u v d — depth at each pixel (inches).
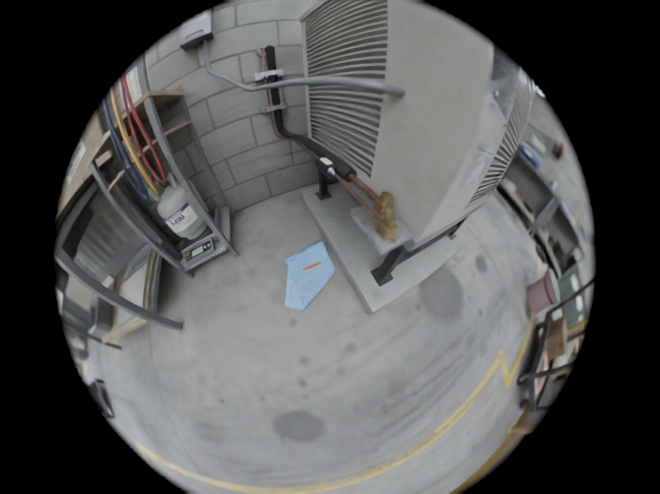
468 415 10.60
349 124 14.80
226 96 15.44
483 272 27.80
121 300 8.78
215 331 23.18
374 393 18.04
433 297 25.95
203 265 30.69
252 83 15.60
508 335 17.58
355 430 14.43
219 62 7.93
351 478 7.23
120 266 20.23
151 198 20.73
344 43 5.25
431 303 25.37
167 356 18.36
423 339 22.03
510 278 25.70
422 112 6.22
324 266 29.16
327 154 18.98
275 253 31.95
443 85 3.45
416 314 24.57
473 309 23.42
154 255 21.45
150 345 18.46
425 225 11.31
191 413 12.47
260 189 38.11
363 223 13.83
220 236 25.22
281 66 14.40
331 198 36.20
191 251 25.83
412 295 26.52
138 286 16.50
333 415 16.30
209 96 13.42
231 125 21.32
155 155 7.59
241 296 27.08
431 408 14.54
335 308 25.99
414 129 7.72
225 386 17.83
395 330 23.45
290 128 28.10
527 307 19.21
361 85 6.06
